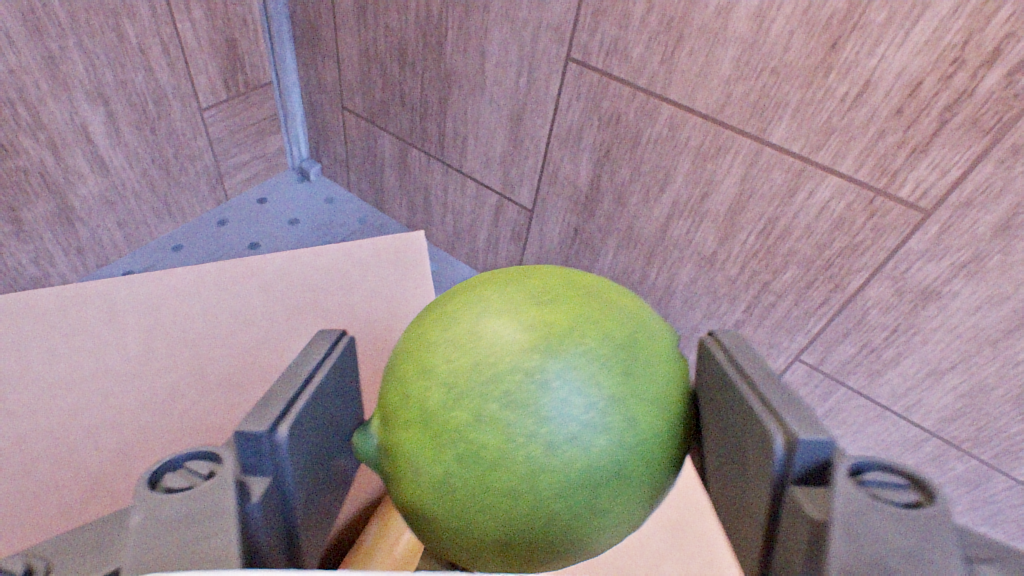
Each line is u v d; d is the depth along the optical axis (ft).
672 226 1.318
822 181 1.061
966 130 0.888
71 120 1.430
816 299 1.203
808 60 0.964
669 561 0.681
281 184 2.075
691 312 1.429
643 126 1.220
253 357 0.792
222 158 1.869
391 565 0.856
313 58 1.774
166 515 0.225
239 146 1.900
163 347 0.754
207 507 0.229
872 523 0.212
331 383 0.338
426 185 1.789
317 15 1.650
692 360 1.520
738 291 1.309
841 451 0.282
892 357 1.173
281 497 0.283
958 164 0.919
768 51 0.993
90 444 0.734
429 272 0.868
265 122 1.939
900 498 0.226
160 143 1.661
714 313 1.387
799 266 1.184
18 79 1.294
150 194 1.719
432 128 1.625
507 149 1.495
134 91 1.522
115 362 0.737
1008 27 0.794
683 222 1.294
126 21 1.418
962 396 1.130
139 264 1.739
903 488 0.236
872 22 0.883
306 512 0.298
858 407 1.290
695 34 1.050
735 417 0.308
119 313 0.735
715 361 0.340
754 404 0.285
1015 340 1.014
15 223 1.446
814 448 0.252
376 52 1.588
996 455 1.156
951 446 1.205
